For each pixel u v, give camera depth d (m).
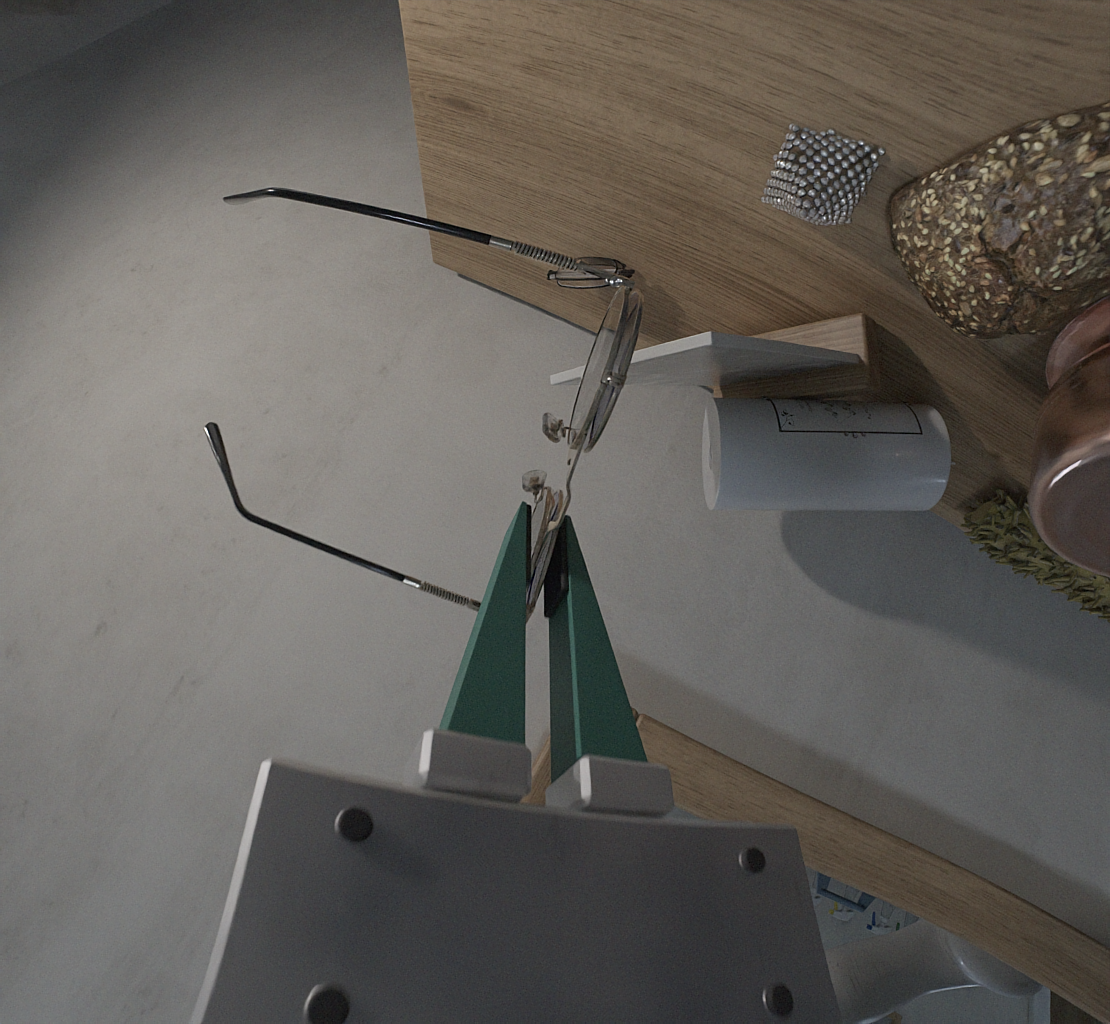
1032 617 0.429
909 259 0.252
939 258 0.236
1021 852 0.355
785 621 0.418
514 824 0.099
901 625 0.421
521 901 0.089
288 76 0.671
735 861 0.109
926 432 0.323
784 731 0.387
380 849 0.086
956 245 0.225
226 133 0.615
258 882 0.074
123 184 0.574
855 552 0.442
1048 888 0.346
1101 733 0.392
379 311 0.505
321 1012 0.064
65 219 0.549
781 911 0.103
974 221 0.213
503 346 0.496
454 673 0.392
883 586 0.433
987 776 0.376
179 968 0.301
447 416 0.467
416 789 0.097
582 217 0.380
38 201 0.559
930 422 0.326
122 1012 0.291
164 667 0.376
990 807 0.367
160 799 0.341
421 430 0.460
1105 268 0.207
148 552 0.408
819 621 0.419
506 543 0.173
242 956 0.066
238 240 0.538
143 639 0.382
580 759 0.125
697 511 0.448
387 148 0.603
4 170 0.577
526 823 0.100
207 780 0.350
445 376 0.481
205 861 0.328
